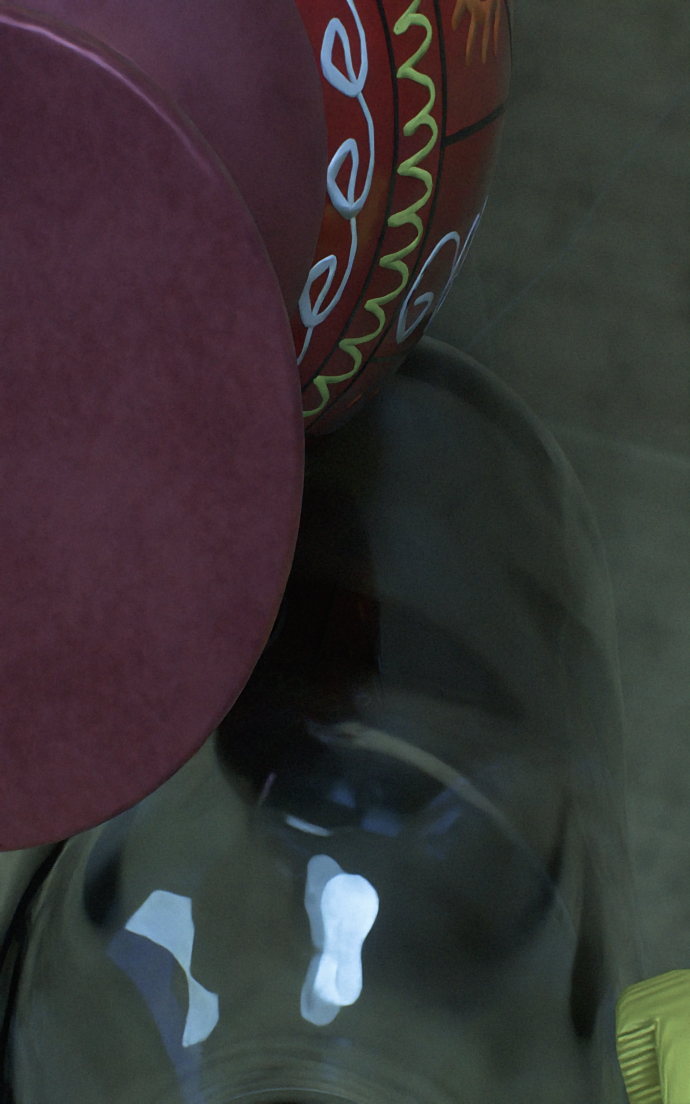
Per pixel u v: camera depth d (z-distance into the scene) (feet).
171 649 0.414
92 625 0.413
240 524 0.408
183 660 0.414
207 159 0.395
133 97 0.392
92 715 0.417
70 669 0.416
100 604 0.412
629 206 0.717
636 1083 0.492
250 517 0.407
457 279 0.724
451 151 0.561
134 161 0.394
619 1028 0.492
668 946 0.770
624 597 0.745
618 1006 0.502
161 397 0.403
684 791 0.758
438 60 0.551
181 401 0.403
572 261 0.722
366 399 0.592
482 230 0.721
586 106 0.711
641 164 0.714
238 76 0.501
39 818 0.422
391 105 0.541
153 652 0.414
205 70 0.497
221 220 0.396
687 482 0.736
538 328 0.727
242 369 0.402
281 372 0.401
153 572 0.411
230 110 0.500
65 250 0.398
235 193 0.397
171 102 0.396
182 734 0.417
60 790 0.421
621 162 0.715
